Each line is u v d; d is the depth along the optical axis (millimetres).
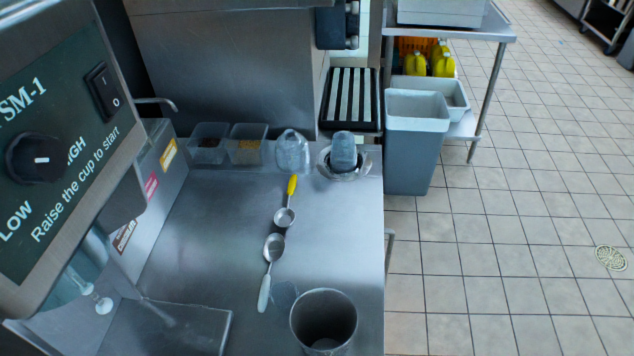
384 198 2144
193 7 867
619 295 1604
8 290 214
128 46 1084
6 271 211
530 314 1573
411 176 2025
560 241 1856
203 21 892
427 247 1883
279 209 916
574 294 1625
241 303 733
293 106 1057
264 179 995
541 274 1719
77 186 274
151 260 812
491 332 1527
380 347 657
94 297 454
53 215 249
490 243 1878
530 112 2746
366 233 853
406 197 2143
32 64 223
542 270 1735
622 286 1637
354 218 887
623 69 3280
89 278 603
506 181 2205
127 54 1083
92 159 291
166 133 881
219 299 740
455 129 2221
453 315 1601
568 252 1801
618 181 2163
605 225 1914
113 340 639
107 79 295
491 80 1893
